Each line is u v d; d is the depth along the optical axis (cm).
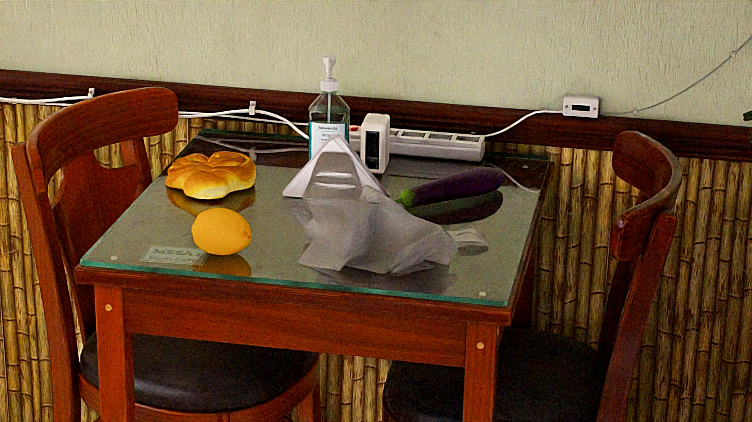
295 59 312.5
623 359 268.8
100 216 306.5
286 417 320.3
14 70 324.2
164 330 260.1
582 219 312.2
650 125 301.7
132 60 318.9
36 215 286.9
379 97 311.9
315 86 313.6
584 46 300.8
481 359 250.8
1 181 333.3
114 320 260.8
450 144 301.3
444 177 282.0
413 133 305.9
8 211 335.4
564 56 302.2
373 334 253.3
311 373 299.1
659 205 260.3
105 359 263.6
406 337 252.4
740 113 299.6
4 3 319.9
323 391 335.9
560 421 274.9
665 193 263.1
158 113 311.5
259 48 313.1
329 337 254.9
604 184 308.9
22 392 350.0
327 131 292.5
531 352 296.3
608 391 271.2
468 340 250.1
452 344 251.3
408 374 288.4
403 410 280.2
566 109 303.2
